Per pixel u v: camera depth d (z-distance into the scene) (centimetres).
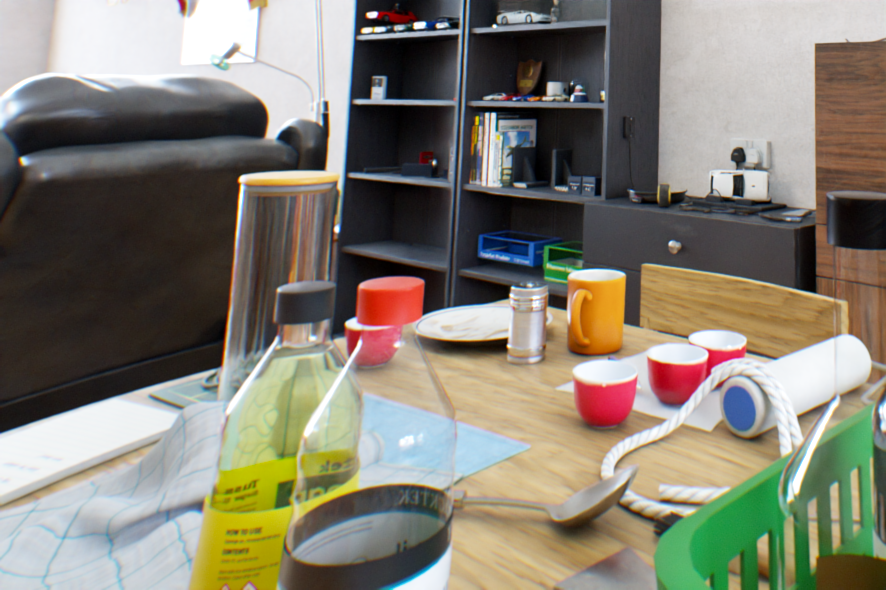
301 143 294.8
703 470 83.7
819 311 134.4
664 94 317.4
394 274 405.1
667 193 271.3
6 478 87.5
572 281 121.5
